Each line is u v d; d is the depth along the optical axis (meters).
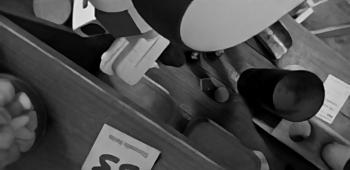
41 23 0.231
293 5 0.094
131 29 0.211
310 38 0.511
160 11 0.086
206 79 0.488
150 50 0.290
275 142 0.546
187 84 0.520
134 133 0.172
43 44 0.175
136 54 0.266
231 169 0.190
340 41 1.361
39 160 0.173
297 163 0.555
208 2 0.074
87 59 0.409
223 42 0.102
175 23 0.086
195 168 0.177
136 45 0.256
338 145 0.411
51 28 0.252
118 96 0.175
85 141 0.172
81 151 0.173
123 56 0.254
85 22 0.211
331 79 0.525
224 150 0.416
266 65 0.518
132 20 0.195
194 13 0.079
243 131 0.540
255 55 0.514
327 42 1.360
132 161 0.173
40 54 0.161
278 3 0.083
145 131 0.172
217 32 0.090
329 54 0.518
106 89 0.172
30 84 0.164
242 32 0.095
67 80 0.165
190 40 0.098
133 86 0.394
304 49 0.515
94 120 0.169
